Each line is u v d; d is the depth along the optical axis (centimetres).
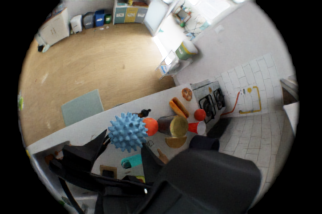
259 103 44.8
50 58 58.3
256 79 44.4
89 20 80.5
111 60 120.0
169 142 41.7
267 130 25.8
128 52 134.6
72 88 87.2
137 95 130.0
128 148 10.7
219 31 56.8
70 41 82.0
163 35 180.5
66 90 81.5
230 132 60.6
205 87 71.8
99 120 32.6
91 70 104.0
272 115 29.1
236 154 34.6
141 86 135.0
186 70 129.3
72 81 87.7
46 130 50.3
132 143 10.7
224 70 76.6
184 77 139.1
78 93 91.6
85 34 98.4
